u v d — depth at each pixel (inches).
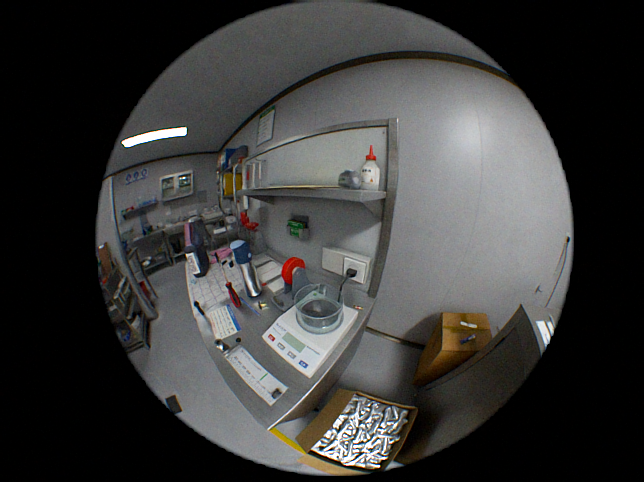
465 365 10.19
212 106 26.59
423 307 32.45
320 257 25.32
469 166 17.71
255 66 15.29
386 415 10.35
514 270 14.13
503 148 10.17
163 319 23.48
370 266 19.97
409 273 32.89
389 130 12.53
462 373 9.35
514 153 8.35
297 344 11.30
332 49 13.57
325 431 7.54
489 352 6.87
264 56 12.20
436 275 28.69
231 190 64.29
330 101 28.86
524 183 8.78
